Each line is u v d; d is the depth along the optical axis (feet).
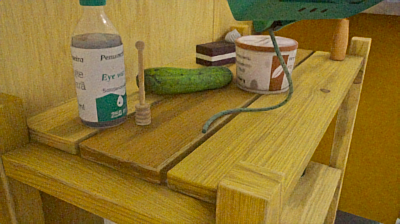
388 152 3.910
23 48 1.638
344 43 2.664
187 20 2.843
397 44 3.519
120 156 1.265
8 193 1.452
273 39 1.408
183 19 2.788
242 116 1.635
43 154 1.393
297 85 2.100
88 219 2.280
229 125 1.538
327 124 1.659
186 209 1.101
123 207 1.119
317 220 2.604
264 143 1.388
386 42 3.559
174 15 2.667
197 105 1.750
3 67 1.572
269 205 0.845
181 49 2.853
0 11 1.510
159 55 2.601
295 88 2.045
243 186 0.882
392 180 3.992
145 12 2.360
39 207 1.605
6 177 1.427
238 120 1.591
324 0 1.206
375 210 4.207
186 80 1.826
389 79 3.660
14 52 1.603
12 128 1.406
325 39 3.831
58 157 1.375
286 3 1.099
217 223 0.937
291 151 1.333
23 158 1.360
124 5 2.169
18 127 1.428
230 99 1.843
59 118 1.557
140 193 1.172
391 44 3.544
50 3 1.714
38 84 1.748
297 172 1.206
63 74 1.869
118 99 1.457
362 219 4.781
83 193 1.200
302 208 2.731
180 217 1.065
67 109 1.656
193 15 2.909
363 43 2.839
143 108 1.480
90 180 1.234
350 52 2.908
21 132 1.445
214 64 2.414
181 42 2.831
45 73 1.770
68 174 1.266
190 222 1.046
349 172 4.204
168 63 2.494
